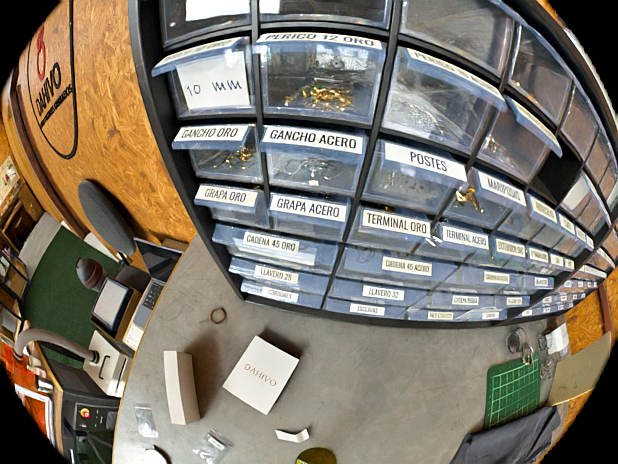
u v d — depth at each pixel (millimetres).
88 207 454
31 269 889
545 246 99
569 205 63
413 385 205
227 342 249
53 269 1040
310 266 204
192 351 232
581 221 60
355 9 111
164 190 392
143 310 523
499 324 231
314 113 91
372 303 292
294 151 155
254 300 290
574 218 62
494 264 139
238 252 212
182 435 139
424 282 192
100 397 348
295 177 130
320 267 204
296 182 121
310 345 254
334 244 224
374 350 248
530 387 122
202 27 78
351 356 243
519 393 128
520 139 74
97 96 202
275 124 113
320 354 246
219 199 129
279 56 88
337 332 268
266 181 123
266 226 162
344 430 170
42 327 569
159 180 369
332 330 270
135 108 234
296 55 116
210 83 82
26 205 1090
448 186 102
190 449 126
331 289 248
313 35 53
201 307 280
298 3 83
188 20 64
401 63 144
